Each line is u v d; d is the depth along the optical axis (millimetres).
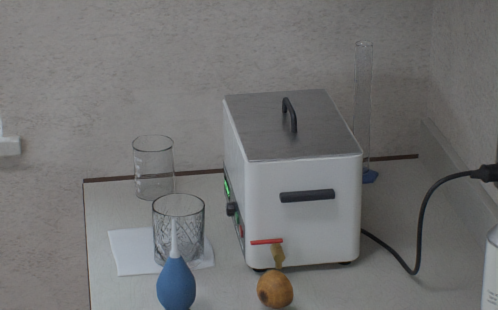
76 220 2126
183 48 2020
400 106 2127
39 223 2117
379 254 1831
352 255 1780
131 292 1736
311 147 1731
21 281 2161
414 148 2167
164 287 1633
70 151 2068
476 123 1873
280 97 1912
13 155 2033
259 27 2024
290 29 2034
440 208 1970
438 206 1977
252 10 2010
